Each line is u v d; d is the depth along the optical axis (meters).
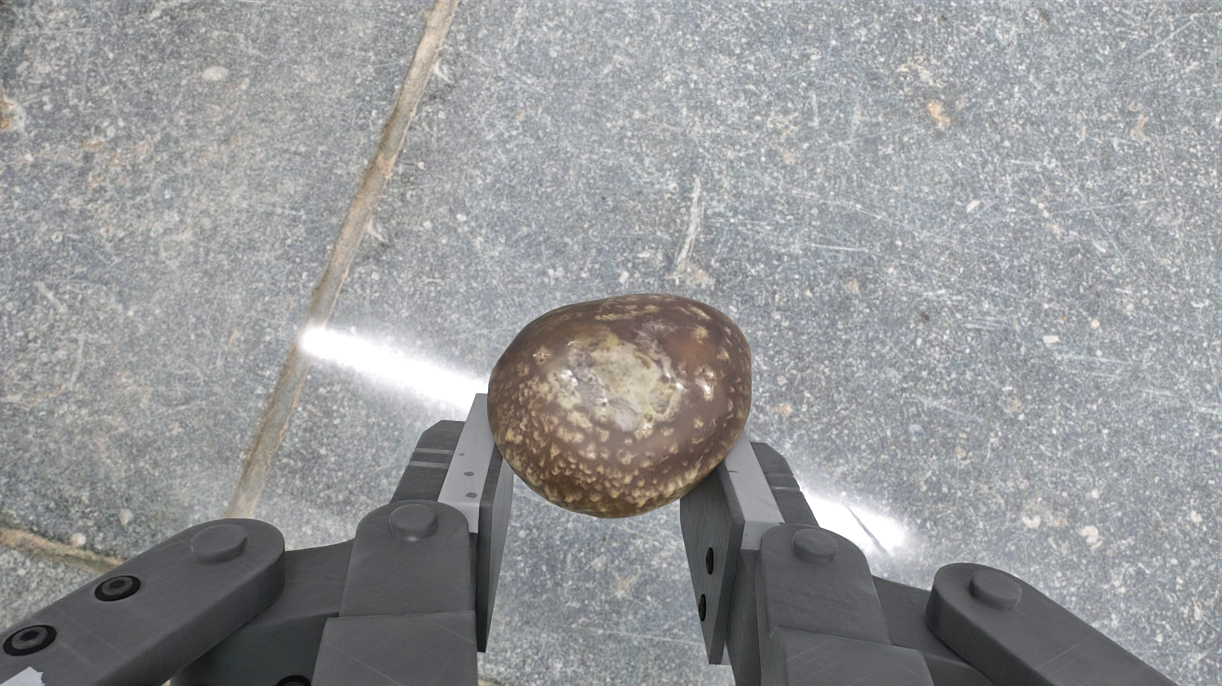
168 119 0.255
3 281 0.244
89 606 0.069
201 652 0.070
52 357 0.243
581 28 0.272
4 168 0.248
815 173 0.274
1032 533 0.265
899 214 0.275
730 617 0.098
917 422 0.266
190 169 0.254
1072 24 0.290
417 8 0.267
